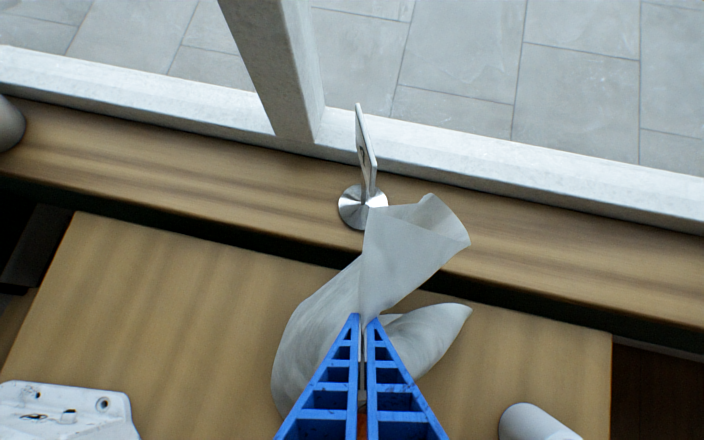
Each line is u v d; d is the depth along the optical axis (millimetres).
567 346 421
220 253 462
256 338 431
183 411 411
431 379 414
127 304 446
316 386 129
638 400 1064
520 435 355
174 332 436
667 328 737
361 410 372
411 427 117
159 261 461
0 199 1040
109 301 448
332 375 141
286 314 439
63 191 847
